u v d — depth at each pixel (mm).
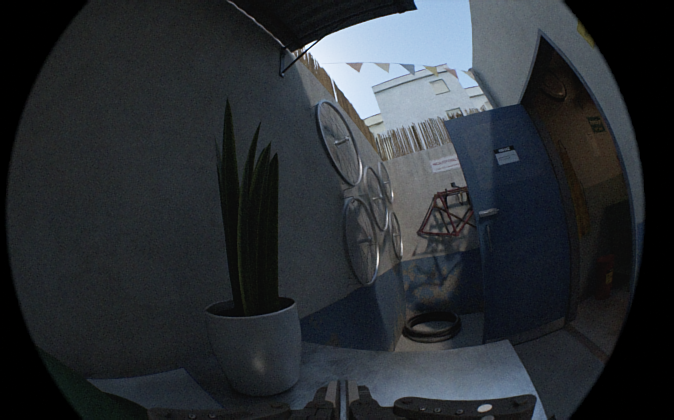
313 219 785
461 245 1998
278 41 826
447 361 203
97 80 132
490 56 1008
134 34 171
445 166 2208
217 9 426
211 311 250
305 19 673
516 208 1004
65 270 95
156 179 296
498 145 1107
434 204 2004
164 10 220
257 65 638
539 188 880
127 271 214
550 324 618
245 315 218
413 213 2383
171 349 235
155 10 190
